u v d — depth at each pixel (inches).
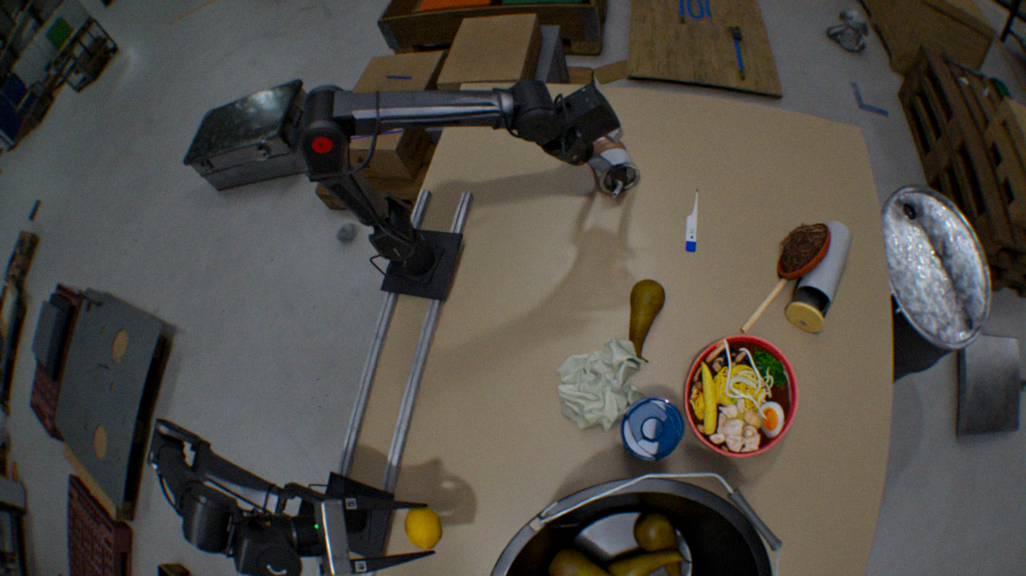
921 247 33.89
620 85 84.87
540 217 36.67
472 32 63.98
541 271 34.87
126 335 81.28
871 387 25.91
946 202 34.10
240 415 73.59
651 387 29.98
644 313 30.11
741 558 17.20
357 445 32.26
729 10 86.33
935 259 32.97
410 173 75.93
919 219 34.95
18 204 179.54
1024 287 45.10
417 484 30.40
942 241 33.34
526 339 33.07
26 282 125.65
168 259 94.68
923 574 37.95
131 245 102.30
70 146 163.96
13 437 91.84
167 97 133.55
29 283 123.62
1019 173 36.26
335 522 18.39
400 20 88.73
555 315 33.34
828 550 22.27
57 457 81.06
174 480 18.00
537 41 64.82
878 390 25.65
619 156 33.94
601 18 87.36
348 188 25.32
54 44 338.02
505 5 84.14
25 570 65.80
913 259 33.75
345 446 31.64
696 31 84.81
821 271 27.42
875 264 29.16
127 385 75.16
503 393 31.88
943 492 42.78
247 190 95.86
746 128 36.26
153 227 101.87
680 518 23.55
